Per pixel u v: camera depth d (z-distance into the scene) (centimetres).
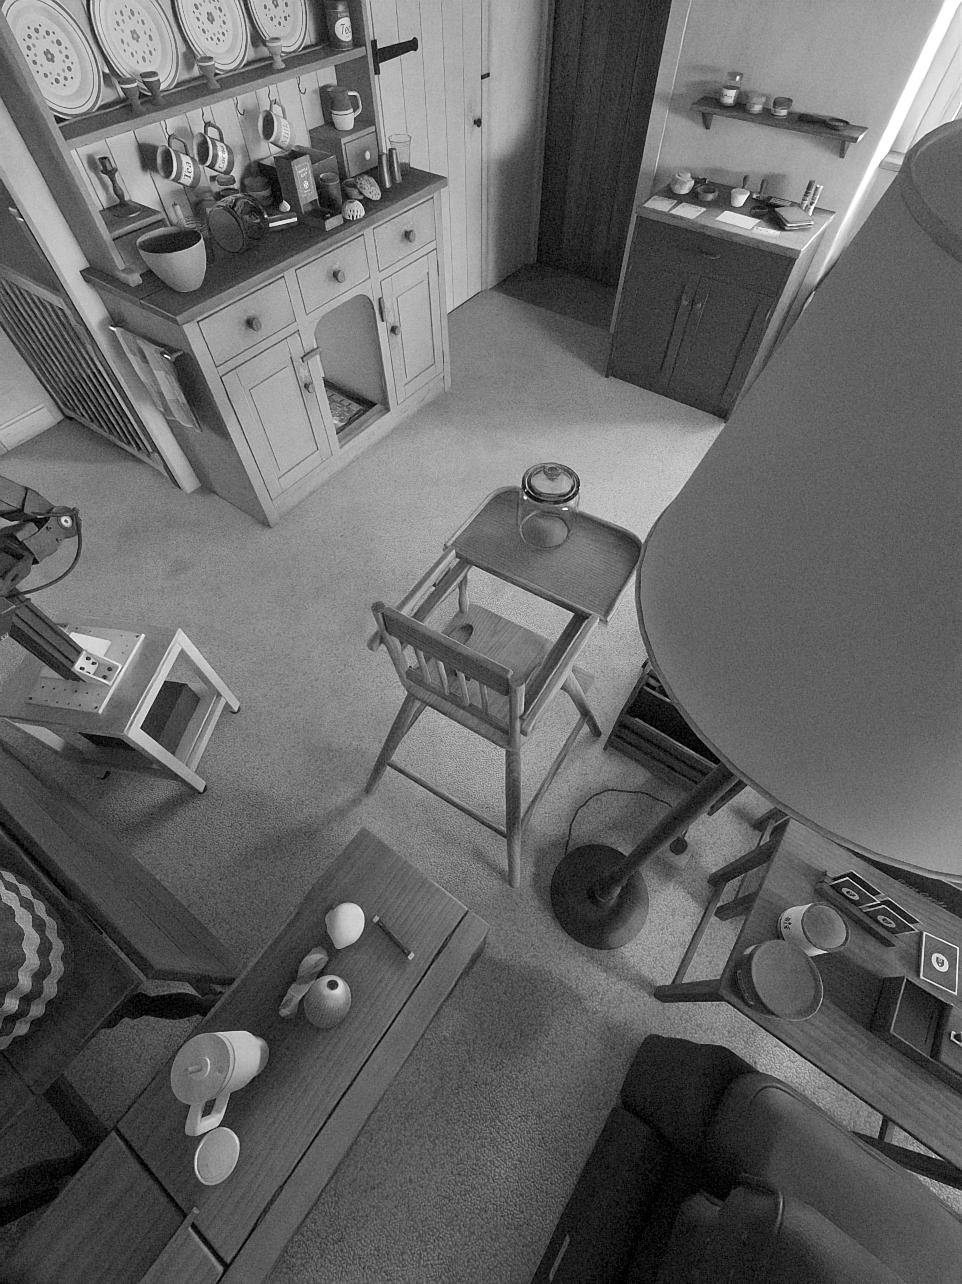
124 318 185.2
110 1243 90.3
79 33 148.9
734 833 169.7
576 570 126.4
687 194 239.4
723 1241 57.9
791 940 104.2
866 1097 95.0
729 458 36.4
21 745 184.9
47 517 101.3
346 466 257.8
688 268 239.2
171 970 92.0
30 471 257.4
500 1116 133.9
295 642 206.9
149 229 171.4
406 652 204.6
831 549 28.6
